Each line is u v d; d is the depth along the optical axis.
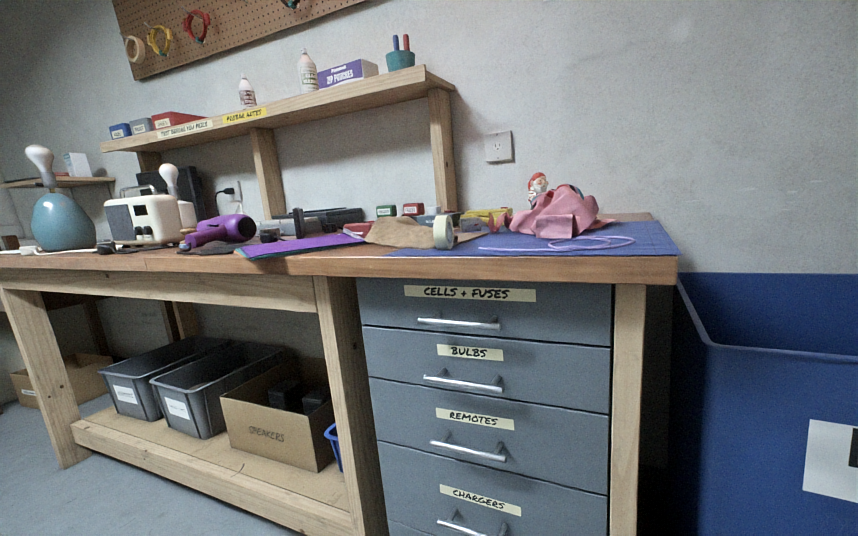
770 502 0.594
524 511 0.687
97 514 1.353
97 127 2.073
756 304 0.961
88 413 2.060
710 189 0.985
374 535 0.919
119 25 1.763
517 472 0.674
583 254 0.491
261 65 1.511
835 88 0.855
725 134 0.948
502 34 1.111
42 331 1.537
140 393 1.529
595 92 1.045
